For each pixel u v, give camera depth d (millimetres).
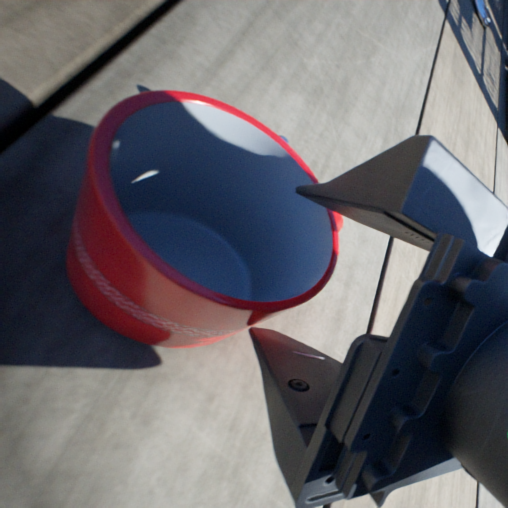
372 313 289
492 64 744
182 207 167
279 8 261
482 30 728
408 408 85
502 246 112
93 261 105
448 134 479
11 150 132
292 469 96
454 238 75
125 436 143
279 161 137
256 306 110
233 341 187
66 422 130
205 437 167
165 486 151
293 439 99
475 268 80
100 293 119
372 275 291
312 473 91
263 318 126
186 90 191
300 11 279
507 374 79
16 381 122
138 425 147
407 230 98
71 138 147
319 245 150
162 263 91
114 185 123
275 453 106
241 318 117
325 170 269
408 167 80
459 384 86
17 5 141
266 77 238
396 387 81
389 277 310
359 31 344
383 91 360
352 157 299
